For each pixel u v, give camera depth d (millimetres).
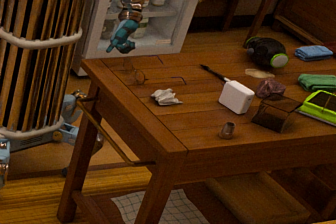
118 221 2279
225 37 4014
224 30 4076
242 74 2158
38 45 2226
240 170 1956
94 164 2845
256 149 1913
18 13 2178
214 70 2160
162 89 2025
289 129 1916
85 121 2227
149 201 1935
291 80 2161
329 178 2744
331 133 1923
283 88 2028
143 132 1851
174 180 1885
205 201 2419
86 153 2309
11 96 2405
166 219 2314
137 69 2112
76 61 3382
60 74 2373
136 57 2106
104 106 2116
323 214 2566
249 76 2153
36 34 2205
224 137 1836
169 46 3411
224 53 2268
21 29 2202
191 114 1926
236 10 4067
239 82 2113
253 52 2183
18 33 2218
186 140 1813
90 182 2742
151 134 1820
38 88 2359
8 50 2316
